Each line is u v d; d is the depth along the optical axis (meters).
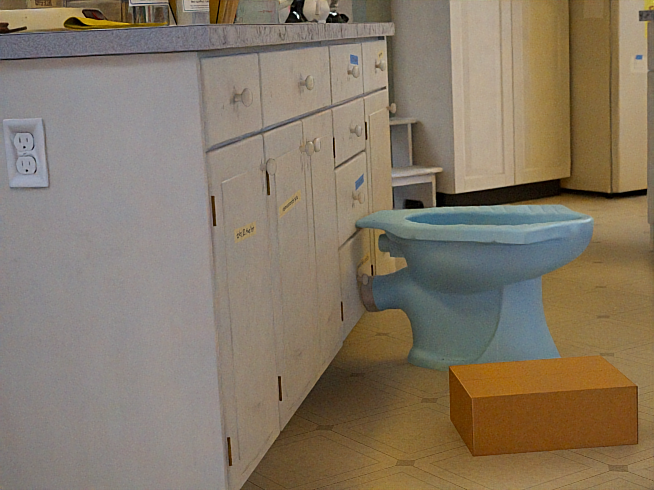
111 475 2.091
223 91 2.057
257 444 2.244
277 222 2.409
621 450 2.548
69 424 2.089
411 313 3.263
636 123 6.016
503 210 3.306
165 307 2.015
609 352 3.299
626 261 4.520
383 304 3.315
